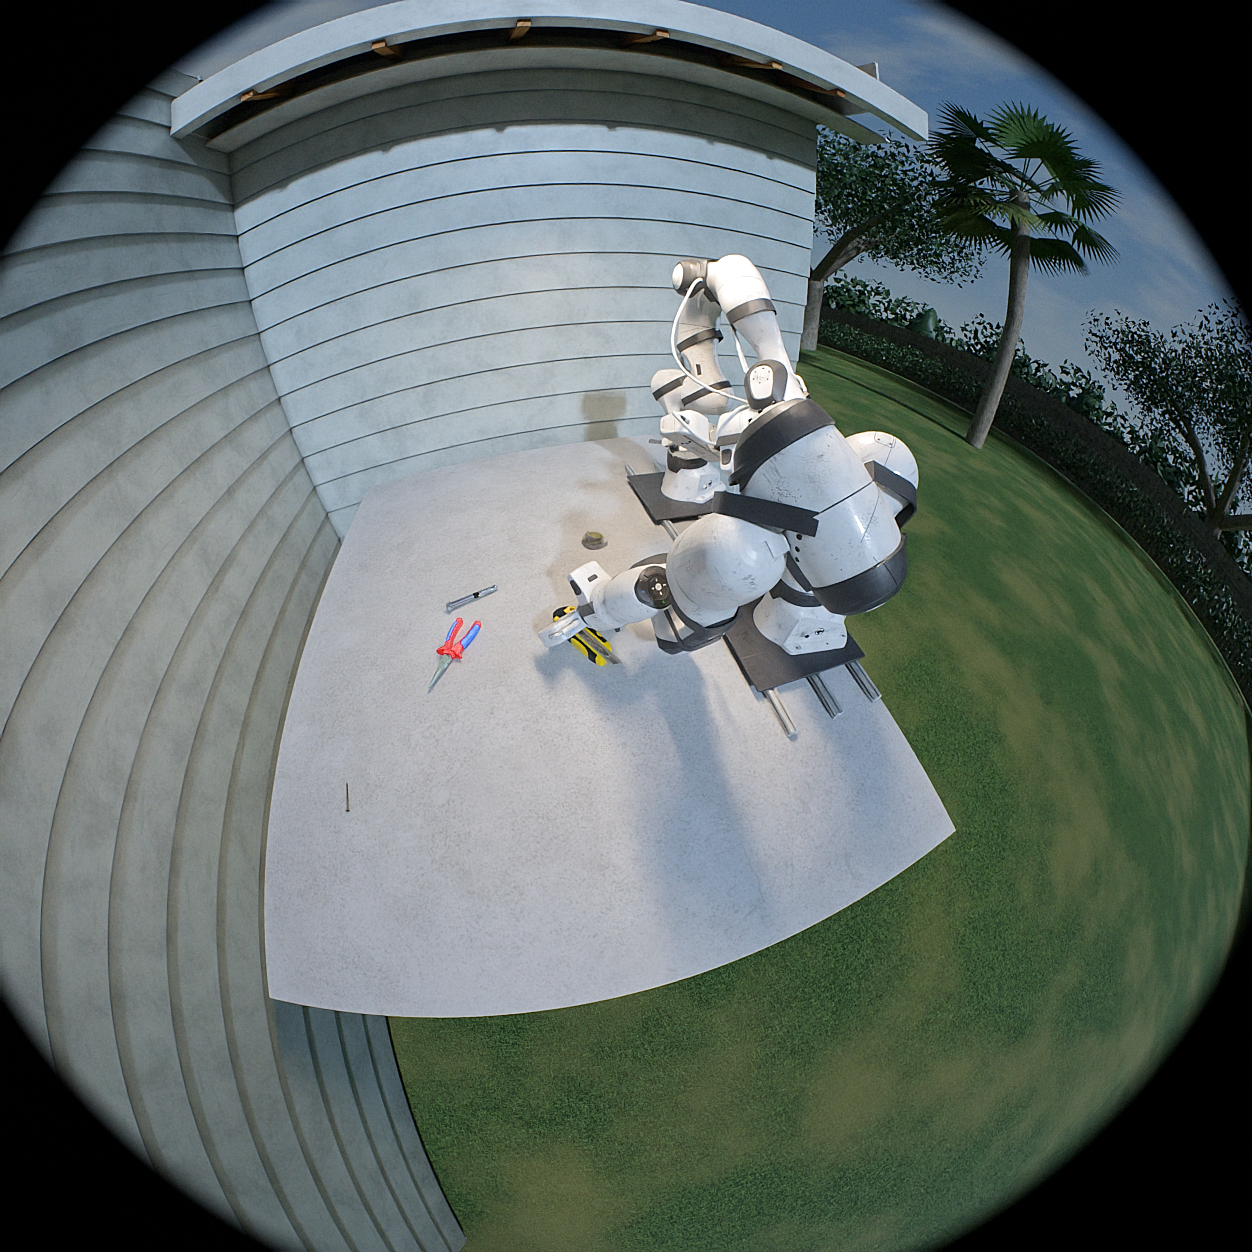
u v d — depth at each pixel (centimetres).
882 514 28.5
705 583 38.6
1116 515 376.1
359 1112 38.0
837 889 47.8
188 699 60.6
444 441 150.7
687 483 114.1
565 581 97.8
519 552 106.5
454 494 132.3
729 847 55.0
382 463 148.0
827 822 55.8
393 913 46.9
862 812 56.0
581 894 51.1
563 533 111.9
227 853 57.7
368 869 51.5
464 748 68.1
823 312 1117.0
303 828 54.8
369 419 132.4
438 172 68.2
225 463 81.0
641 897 50.5
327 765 64.1
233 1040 25.6
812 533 30.3
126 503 42.4
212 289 53.3
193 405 62.0
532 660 81.6
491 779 64.1
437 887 50.8
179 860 41.9
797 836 54.9
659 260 113.9
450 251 94.2
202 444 68.5
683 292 70.2
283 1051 35.4
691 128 67.0
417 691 76.5
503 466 145.6
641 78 47.1
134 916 23.0
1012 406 586.4
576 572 71.1
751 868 52.3
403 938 44.3
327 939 41.7
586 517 117.2
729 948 44.0
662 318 133.1
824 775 61.7
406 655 83.0
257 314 81.0
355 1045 58.7
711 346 84.5
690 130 67.9
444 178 70.8
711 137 70.6
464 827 58.1
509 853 55.4
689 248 110.6
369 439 138.9
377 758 66.0
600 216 95.9
